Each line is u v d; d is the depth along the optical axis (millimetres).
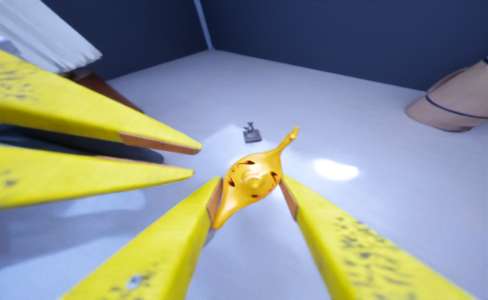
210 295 167
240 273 178
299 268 178
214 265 185
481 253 178
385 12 345
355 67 475
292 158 289
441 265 173
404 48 375
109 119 61
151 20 572
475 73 246
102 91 308
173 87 530
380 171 259
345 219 56
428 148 287
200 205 71
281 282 171
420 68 387
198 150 84
